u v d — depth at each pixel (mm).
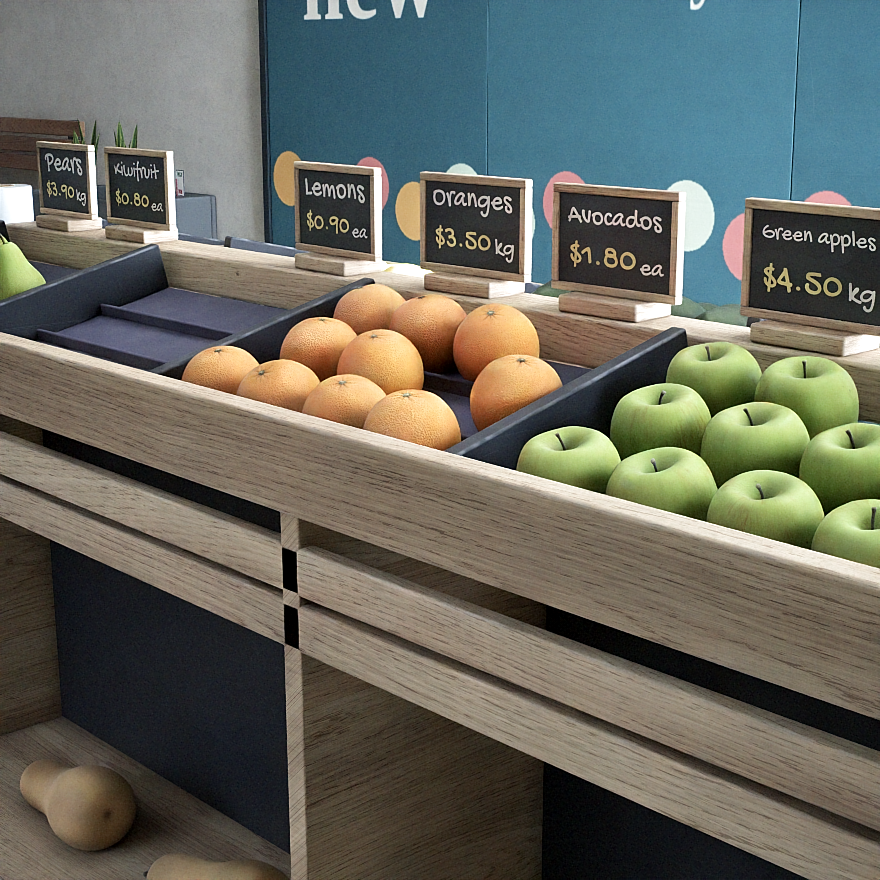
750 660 912
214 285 1757
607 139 4678
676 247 1300
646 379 1218
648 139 4562
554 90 4802
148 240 1874
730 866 1364
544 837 1541
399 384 1293
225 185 6248
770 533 912
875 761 874
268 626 1302
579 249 1378
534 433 1138
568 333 1364
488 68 4995
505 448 1119
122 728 2157
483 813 1473
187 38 6271
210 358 1325
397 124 5364
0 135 7307
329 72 5585
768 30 4192
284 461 1211
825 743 898
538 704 1074
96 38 6779
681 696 971
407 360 1297
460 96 5112
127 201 1921
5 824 1966
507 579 1057
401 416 1142
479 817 1470
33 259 2062
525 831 1523
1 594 2183
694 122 4428
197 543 1363
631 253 1337
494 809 1483
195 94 6295
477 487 1041
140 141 6657
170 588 1410
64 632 2237
